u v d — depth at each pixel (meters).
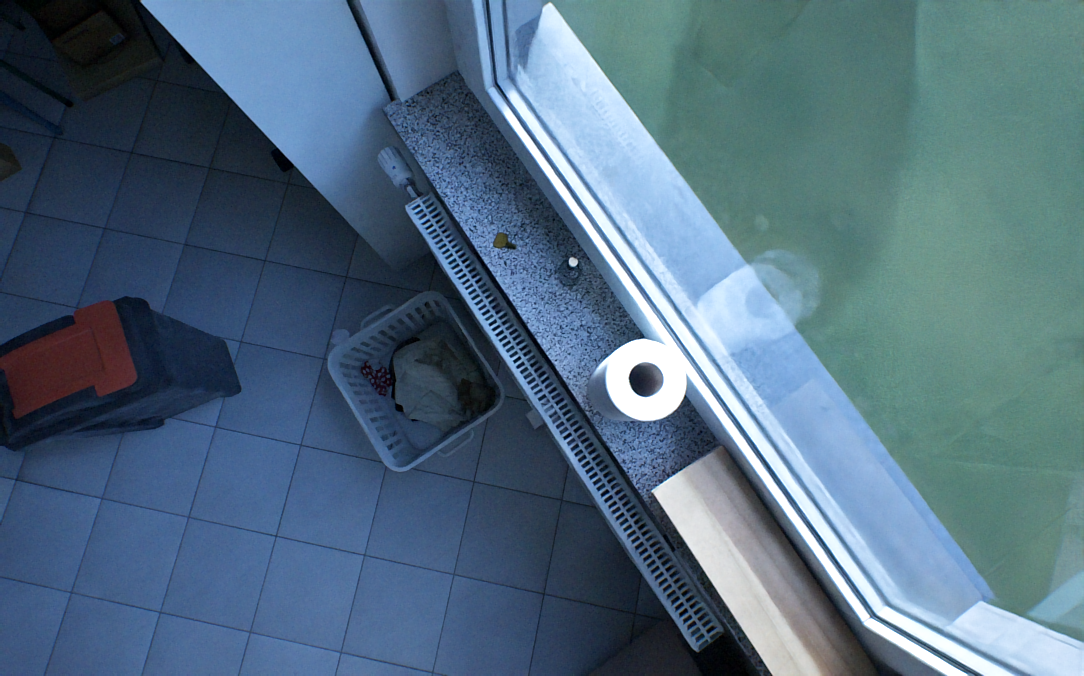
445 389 1.564
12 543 1.635
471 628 1.601
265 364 1.727
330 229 1.803
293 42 0.786
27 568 1.623
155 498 1.658
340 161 1.093
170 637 1.593
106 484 1.665
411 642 1.594
